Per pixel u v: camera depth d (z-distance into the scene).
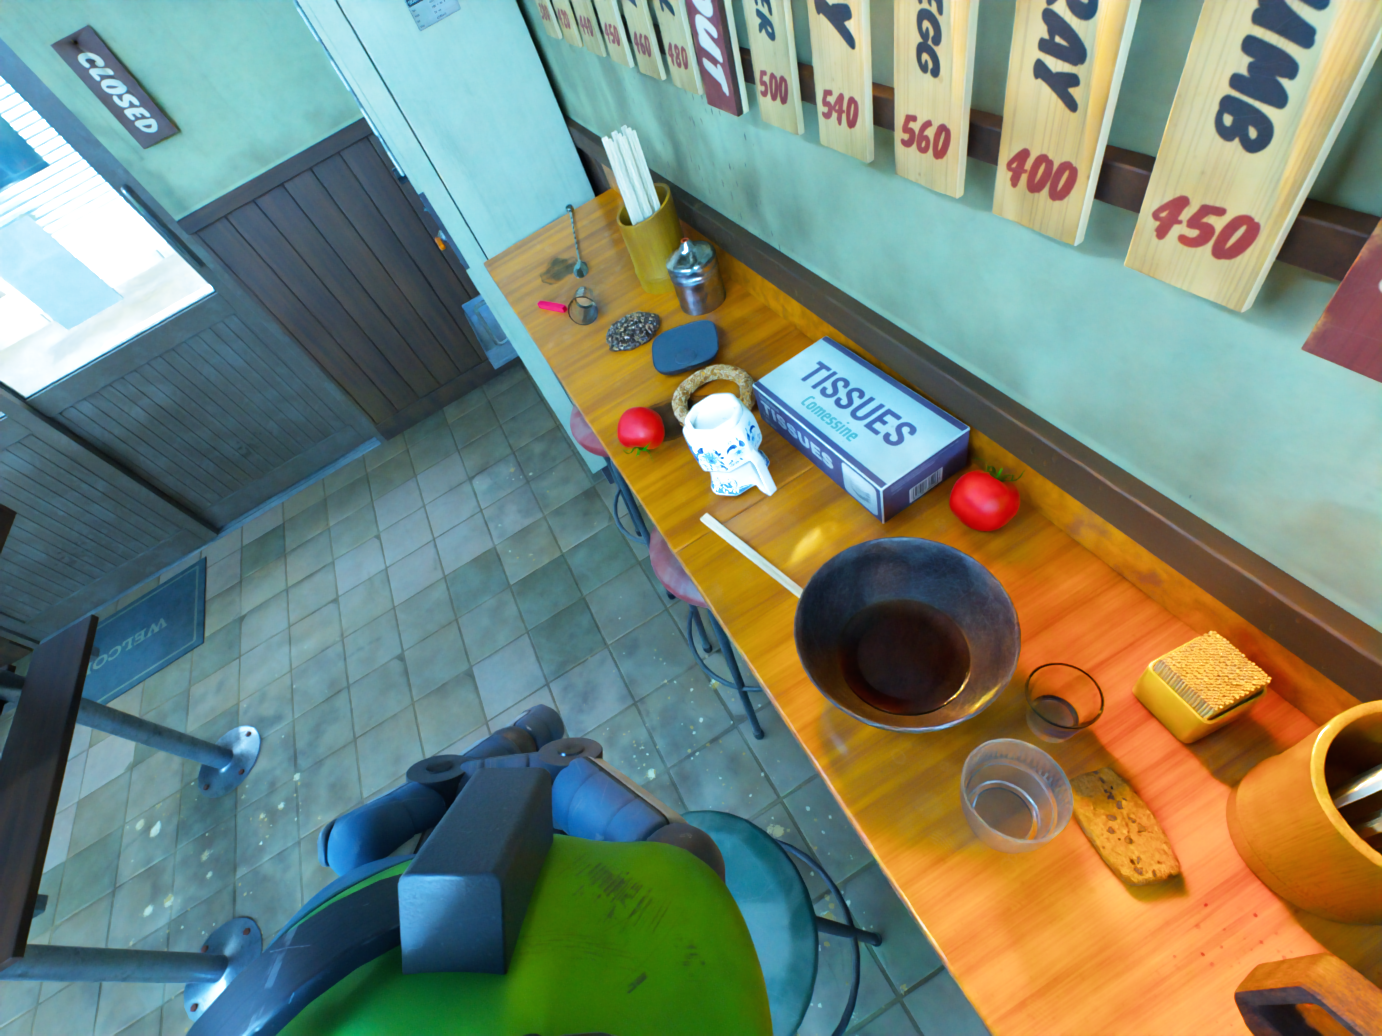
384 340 2.466
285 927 0.105
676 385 0.901
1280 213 0.292
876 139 0.554
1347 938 0.390
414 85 1.218
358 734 1.861
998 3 0.389
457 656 1.918
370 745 1.825
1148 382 0.443
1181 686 0.445
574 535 2.061
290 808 1.784
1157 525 0.483
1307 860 0.364
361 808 0.143
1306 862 0.366
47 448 2.223
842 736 0.551
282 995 0.079
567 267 1.207
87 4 1.611
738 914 0.111
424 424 2.718
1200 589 0.482
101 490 2.388
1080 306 0.459
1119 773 0.474
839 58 0.495
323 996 0.085
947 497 0.658
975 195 0.489
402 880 0.083
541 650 1.834
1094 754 0.486
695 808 1.444
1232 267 0.322
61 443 2.222
